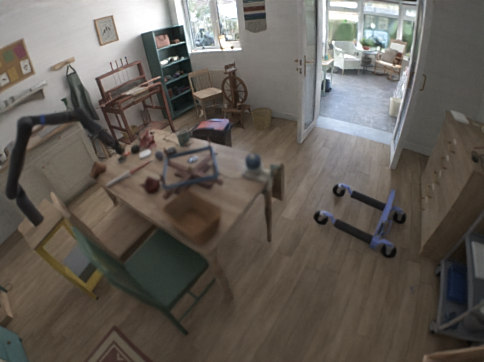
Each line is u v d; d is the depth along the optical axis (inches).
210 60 130.44
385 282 50.80
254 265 61.16
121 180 49.52
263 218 74.05
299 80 86.36
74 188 88.77
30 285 55.62
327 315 47.45
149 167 52.25
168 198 43.04
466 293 35.64
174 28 125.04
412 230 61.44
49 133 71.11
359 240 62.59
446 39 56.68
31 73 67.48
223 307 52.36
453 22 50.59
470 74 57.60
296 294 53.07
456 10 46.79
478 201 35.04
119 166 54.47
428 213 55.76
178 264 43.82
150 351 43.39
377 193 76.22
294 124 122.29
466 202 37.36
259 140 112.22
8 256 65.28
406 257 54.89
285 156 99.54
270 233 63.88
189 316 50.84
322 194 79.37
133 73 117.36
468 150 37.72
